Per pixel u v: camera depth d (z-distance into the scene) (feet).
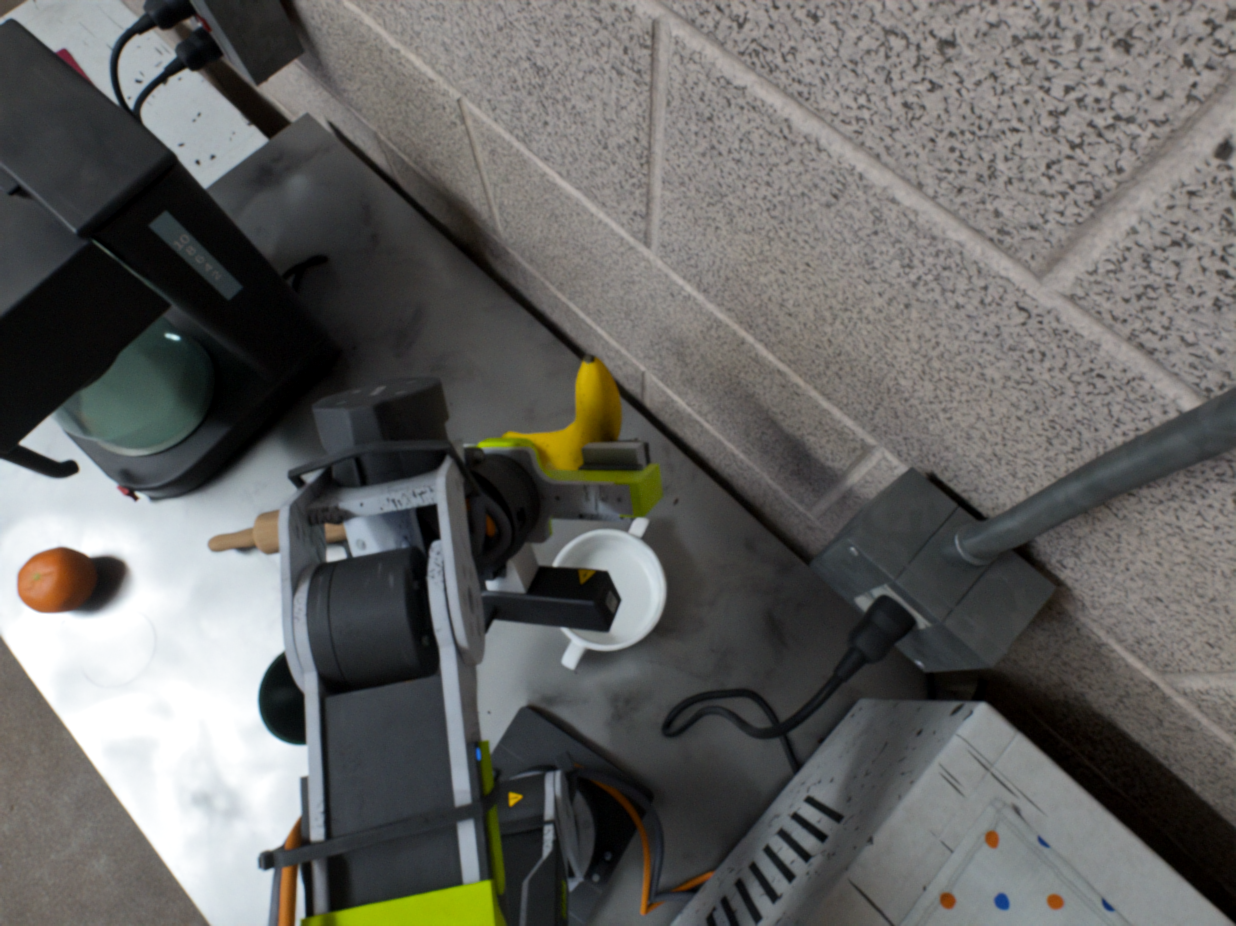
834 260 1.254
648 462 1.539
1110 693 1.630
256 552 2.486
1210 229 0.756
